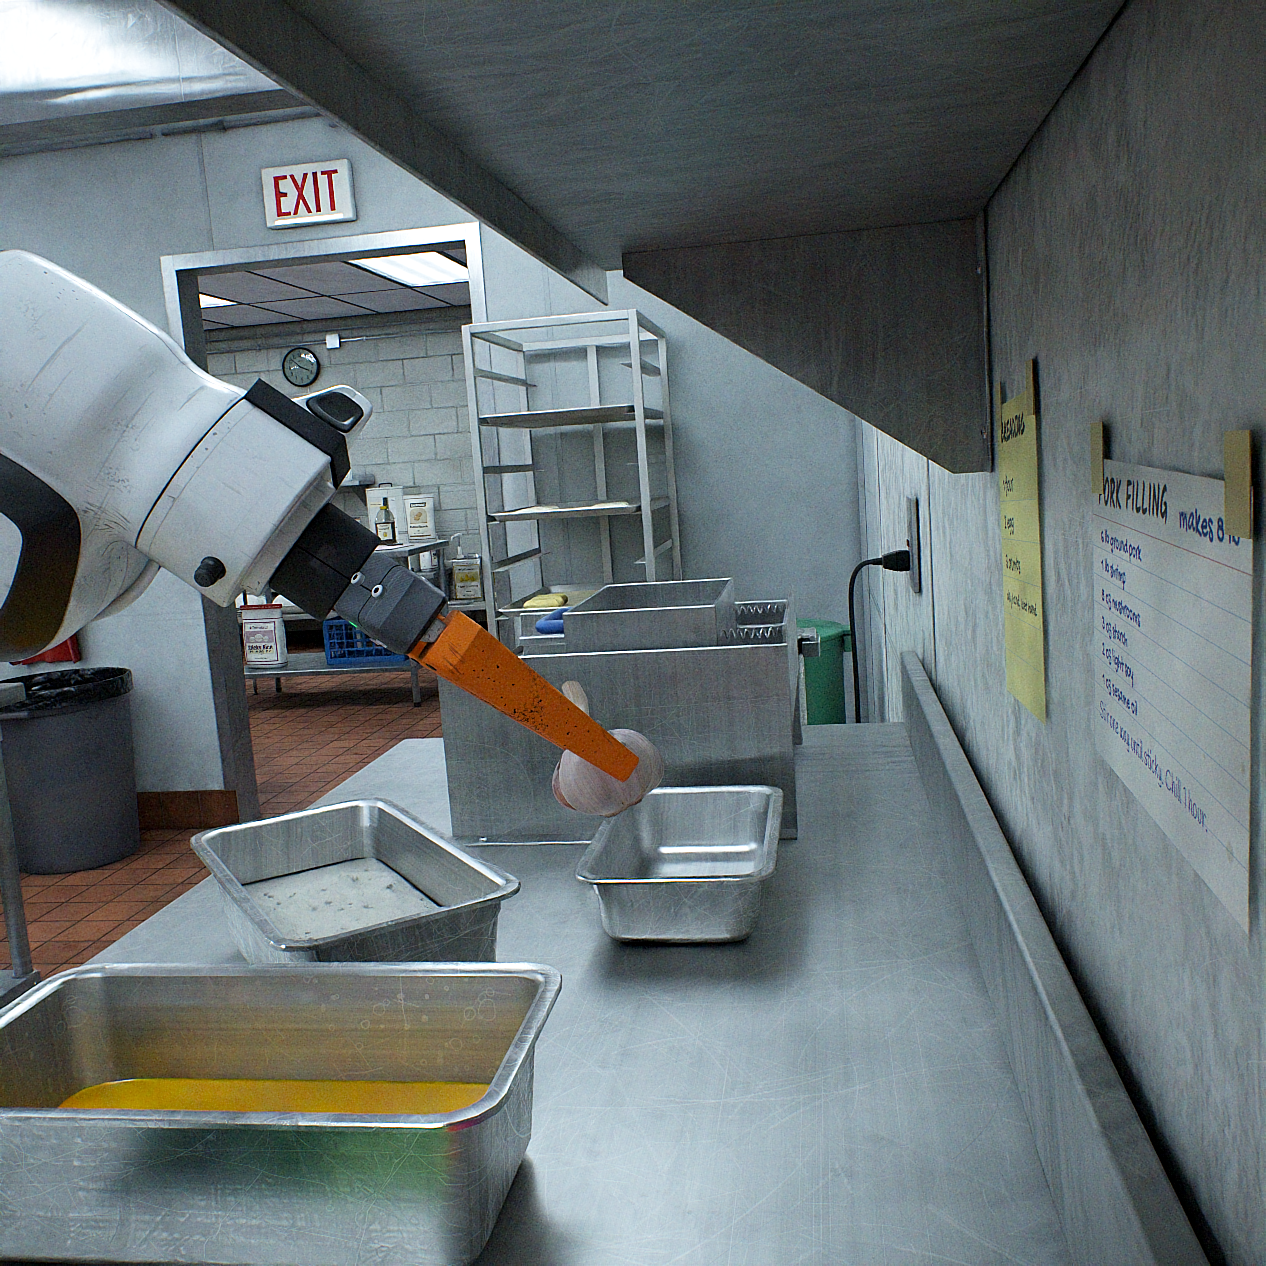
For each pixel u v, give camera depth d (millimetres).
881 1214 608
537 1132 706
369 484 9712
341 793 1511
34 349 493
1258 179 344
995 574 911
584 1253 594
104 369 501
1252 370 356
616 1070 771
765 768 1226
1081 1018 589
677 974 908
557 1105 734
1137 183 469
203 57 2911
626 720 1241
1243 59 351
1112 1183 464
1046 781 736
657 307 4103
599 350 4155
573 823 1267
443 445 9569
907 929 961
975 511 1011
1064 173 600
